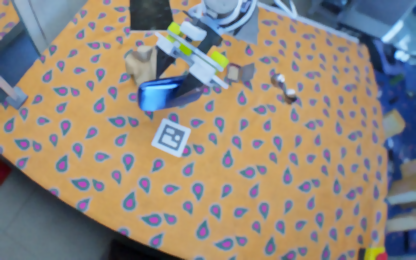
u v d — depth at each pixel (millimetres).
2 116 595
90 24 874
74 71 722
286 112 554
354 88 552
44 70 724
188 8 922
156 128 574
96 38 823
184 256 308
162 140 546
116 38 821
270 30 809
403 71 733
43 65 738
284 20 843
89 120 598
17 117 596
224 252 298
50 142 545
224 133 541
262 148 488
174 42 454
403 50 855
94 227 816
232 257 283
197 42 389
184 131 560
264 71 676
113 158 515
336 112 508
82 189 452
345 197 300
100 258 639
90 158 515
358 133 428
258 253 274
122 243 708
